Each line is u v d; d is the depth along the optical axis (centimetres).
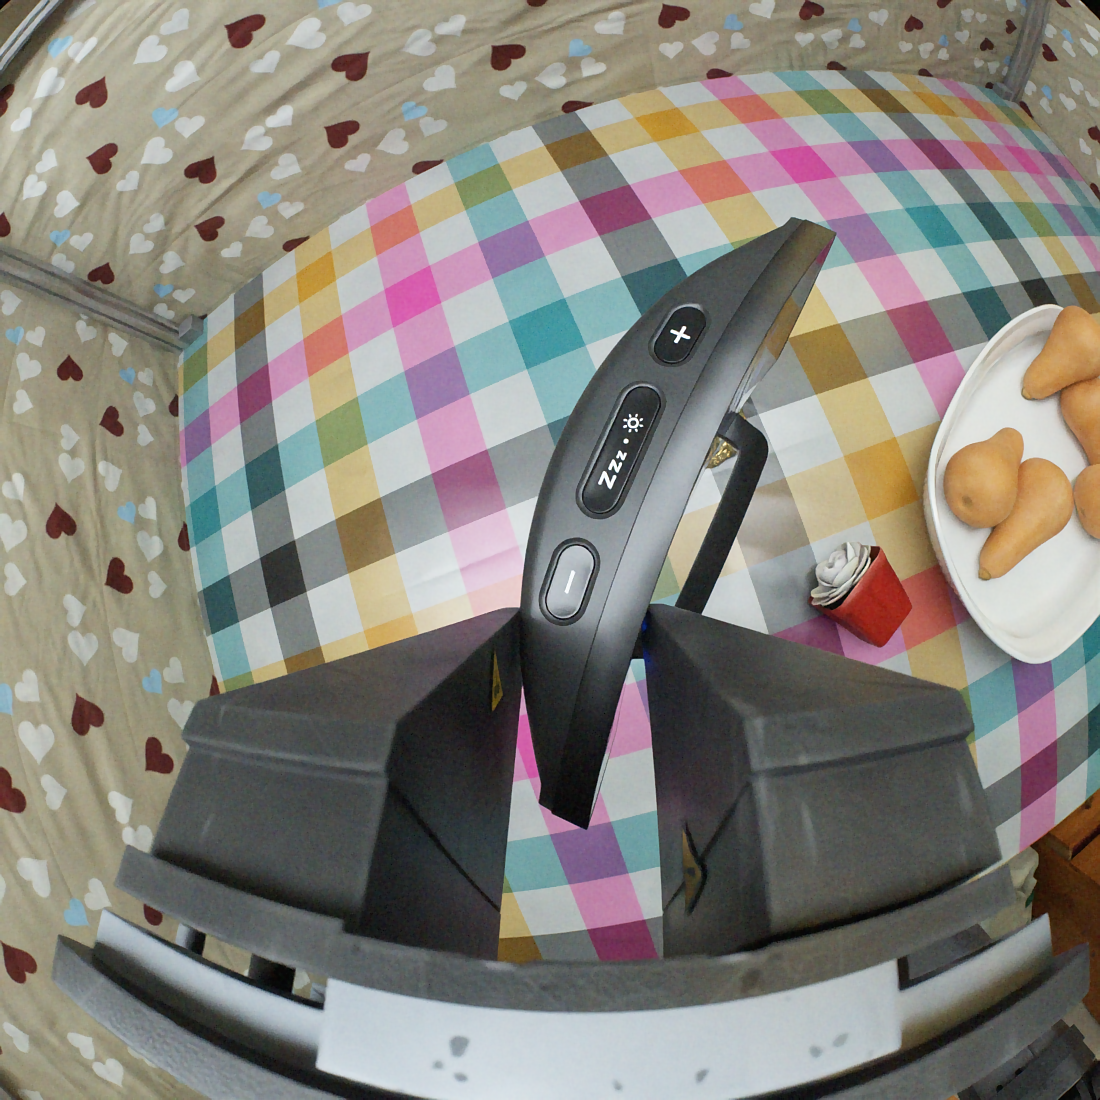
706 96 40.5
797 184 37.9
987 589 31.6
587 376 42.2
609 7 28.6
